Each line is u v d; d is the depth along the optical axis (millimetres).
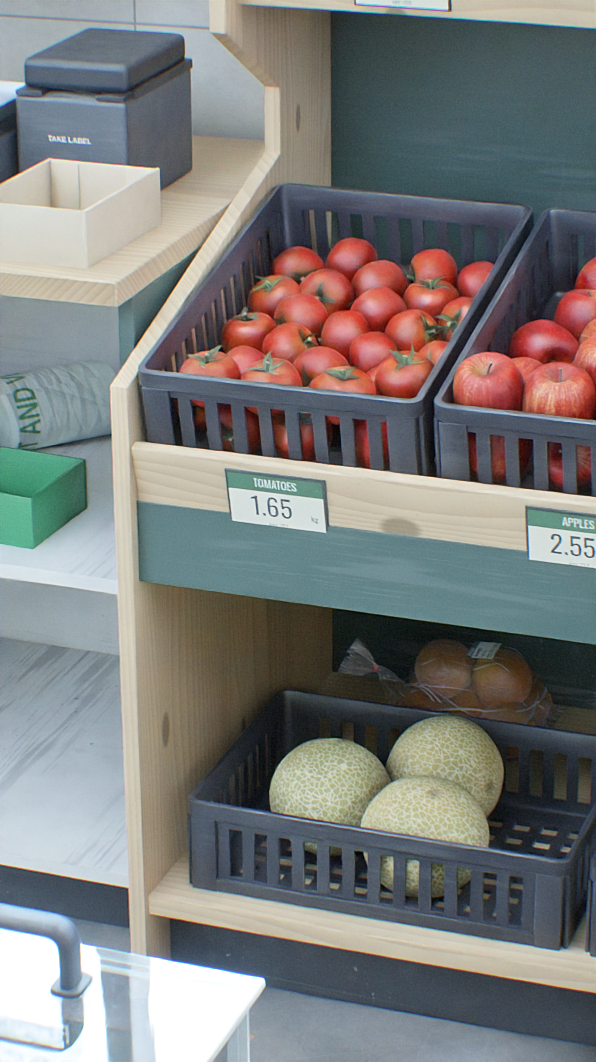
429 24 3310
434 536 2847
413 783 3089
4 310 3668
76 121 3119
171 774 3160
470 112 3334
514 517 2799
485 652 3434
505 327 2995
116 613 3784
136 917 3141
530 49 3278
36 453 3317
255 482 2882
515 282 3008
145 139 3160
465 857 3009
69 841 3311
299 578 2919
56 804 3400
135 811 3086
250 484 2886
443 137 3358
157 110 3182
